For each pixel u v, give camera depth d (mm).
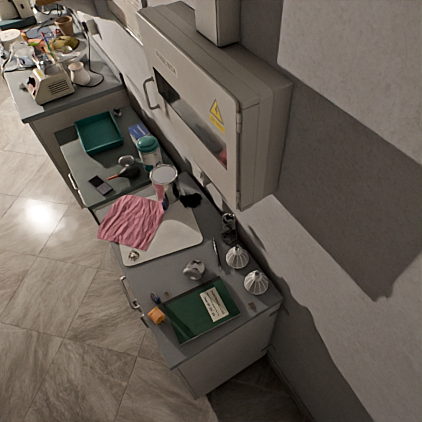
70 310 1988
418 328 589
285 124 652
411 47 379
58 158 1977
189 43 678
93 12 1668
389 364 730
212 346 1062
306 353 1194
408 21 369
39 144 2933
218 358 1222
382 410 862
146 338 1868
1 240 2323
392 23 386
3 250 2272
